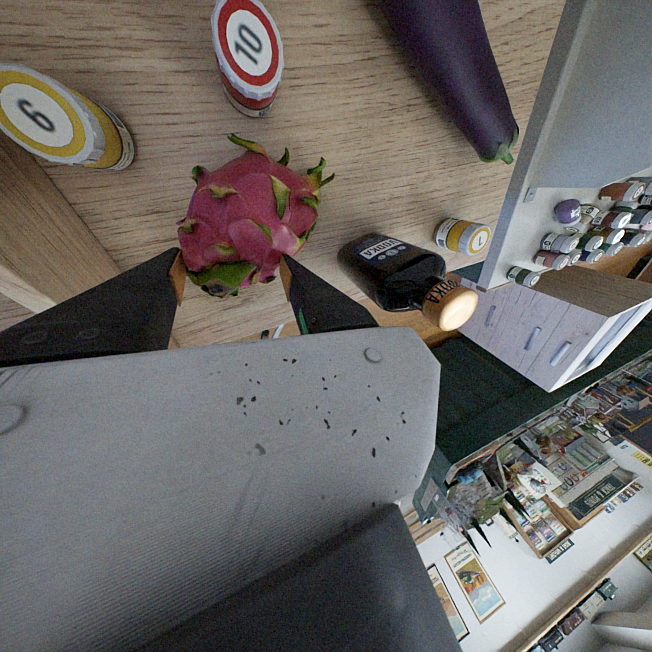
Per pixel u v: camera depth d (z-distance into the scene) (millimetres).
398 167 208
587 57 286
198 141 149
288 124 162
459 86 160
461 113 176
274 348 61
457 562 3846
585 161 316
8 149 114
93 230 153
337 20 143
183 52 127
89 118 99
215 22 95
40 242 115
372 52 158
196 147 150
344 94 164
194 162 154
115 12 113
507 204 411
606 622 3036
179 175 155
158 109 135
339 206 207
